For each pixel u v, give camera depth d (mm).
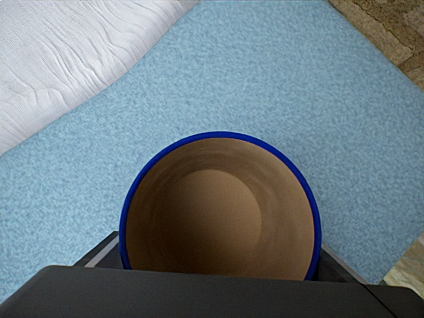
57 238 202
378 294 66
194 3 240
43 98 213
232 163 175
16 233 201
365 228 217
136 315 54
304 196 121
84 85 217
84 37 229
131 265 111
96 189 210
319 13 248
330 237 214
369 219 219
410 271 737
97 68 220
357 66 241
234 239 202
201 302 59
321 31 245
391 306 62
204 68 232
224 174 210
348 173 224
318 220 115
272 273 145
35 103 212
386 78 241
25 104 212
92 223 205
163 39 234
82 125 218
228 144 132
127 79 226
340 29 246
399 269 780
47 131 215
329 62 240
